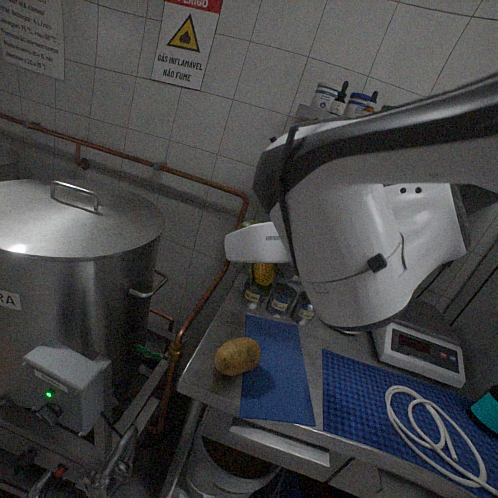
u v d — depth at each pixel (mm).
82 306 537
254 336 625
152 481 915
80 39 881
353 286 186
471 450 482
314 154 154
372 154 122
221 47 796
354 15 685
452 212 193
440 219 196
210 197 998
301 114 630
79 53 900
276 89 811
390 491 425
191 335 1273
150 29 818
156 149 976
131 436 557
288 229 194
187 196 1017
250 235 338
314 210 176
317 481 877
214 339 581
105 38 860
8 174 803
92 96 952
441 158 93
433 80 698
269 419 434
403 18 664
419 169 103
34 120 1050
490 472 456
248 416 431
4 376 589
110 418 547
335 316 205
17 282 458
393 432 469
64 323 532
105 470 482
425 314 768
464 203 760
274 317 720
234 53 795
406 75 710
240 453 780
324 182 160
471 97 81
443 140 89
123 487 875
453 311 879
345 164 140
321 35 723
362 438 442
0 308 486
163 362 952
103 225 595
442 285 910
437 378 628
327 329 737
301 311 701
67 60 920
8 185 632
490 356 675
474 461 463
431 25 656
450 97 89
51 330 528
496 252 780
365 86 748
